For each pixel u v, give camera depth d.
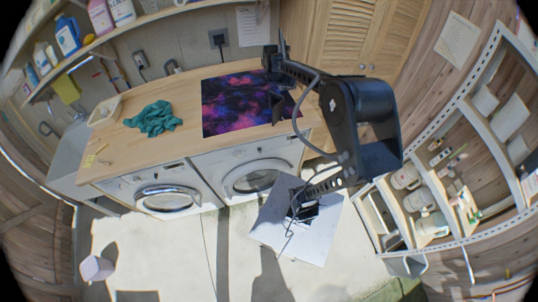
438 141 0.666
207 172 0.856
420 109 0.885
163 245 1.168
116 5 0.370
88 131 0.832
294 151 0.954
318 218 0.640
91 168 0.544
